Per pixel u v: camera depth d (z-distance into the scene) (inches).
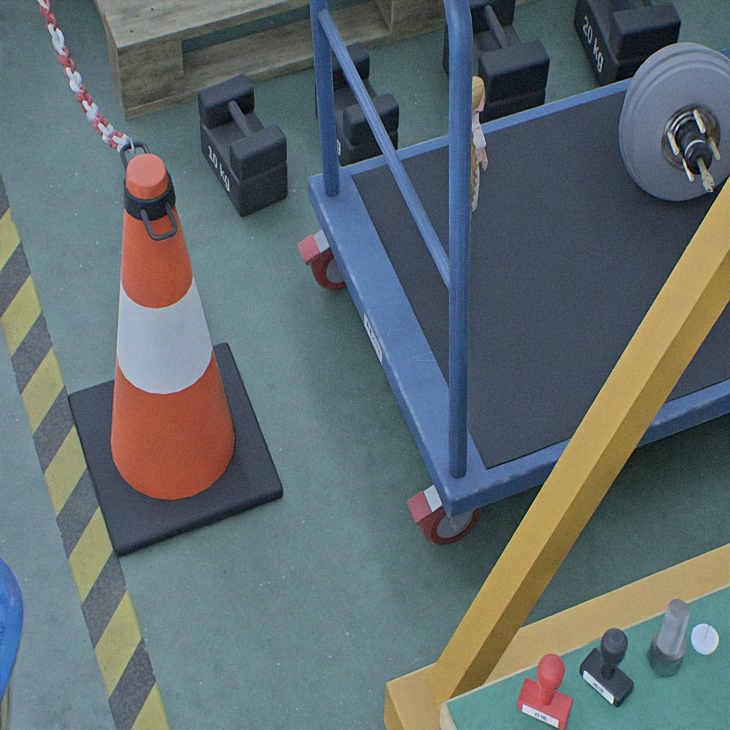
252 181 104.08
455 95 67.39
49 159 108.07
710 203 99.00
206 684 87.58
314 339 100.80
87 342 99.86
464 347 79.36
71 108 110.74
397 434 97.16
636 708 51.21
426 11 114.95
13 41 114.06
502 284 94.71
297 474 95.26
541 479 88.77
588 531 94.03
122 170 107.83
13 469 94.54
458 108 67.82
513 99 108.01
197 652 88.61
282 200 107.02
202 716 86.55
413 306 93.50
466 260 74.85
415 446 96.74
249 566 91.71
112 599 90.08
